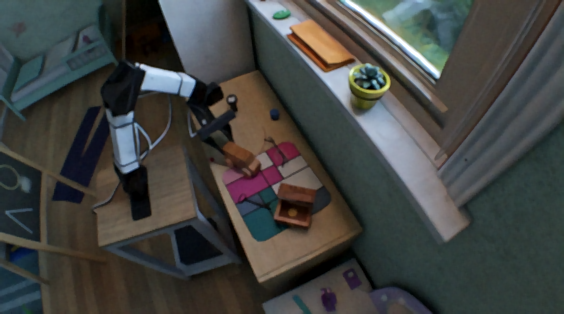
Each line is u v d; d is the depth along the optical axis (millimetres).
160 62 2594
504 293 325
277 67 966
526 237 268
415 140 434
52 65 2243
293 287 1370
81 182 1878
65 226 1687
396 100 483
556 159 205
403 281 672
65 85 2578
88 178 1894
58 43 2490
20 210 1092
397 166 410
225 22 946
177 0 794
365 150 618
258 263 736
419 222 510
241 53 1096
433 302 550
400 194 544
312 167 889
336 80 516
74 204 1783
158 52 2697
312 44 543
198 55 1010
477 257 371
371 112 470
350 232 769
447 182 376
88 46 2191
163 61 2598
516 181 265
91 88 2487
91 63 2341
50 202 1797
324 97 709
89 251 1589
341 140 721
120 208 827
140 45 2791
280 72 959
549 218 229
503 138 253
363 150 627
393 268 706
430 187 387
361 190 725
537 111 200
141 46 2802
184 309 1403
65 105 2391
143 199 831
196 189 1813
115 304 1407
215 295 1446
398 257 654
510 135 242
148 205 819
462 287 429
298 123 1012
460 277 428
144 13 2884
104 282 1479
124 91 568
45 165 1996
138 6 2776
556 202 216
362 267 966
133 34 2839
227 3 886
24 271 1219
